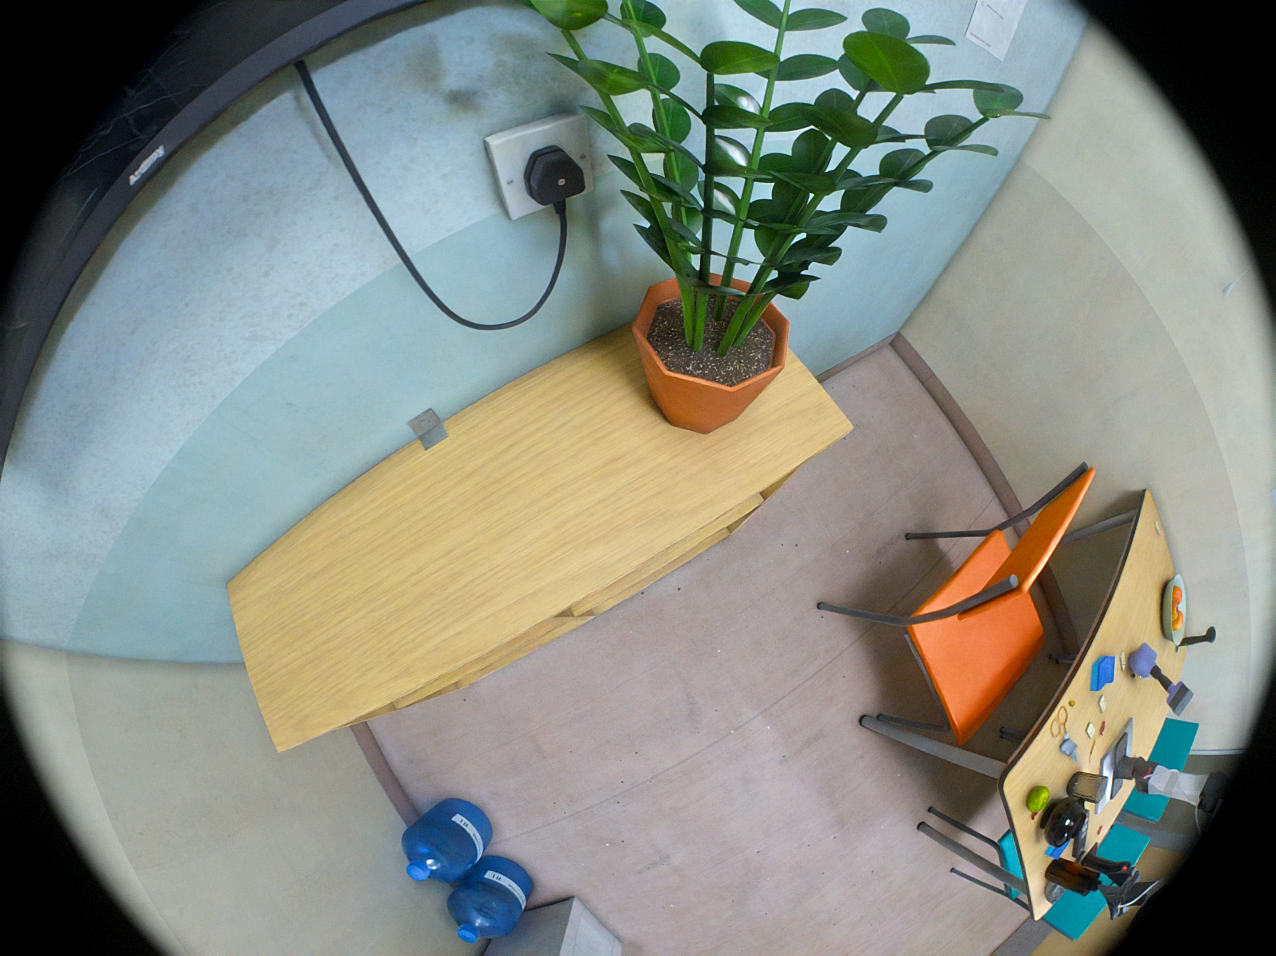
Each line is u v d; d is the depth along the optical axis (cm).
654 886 93.8
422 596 46.1
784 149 37.6
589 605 80.5
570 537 48.2
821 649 118.5
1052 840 27.5
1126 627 45.1
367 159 19.1
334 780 78.7
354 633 44.5
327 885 46.9
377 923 48.6
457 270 34.3
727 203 30.0
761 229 29.9
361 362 36.2
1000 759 97.6
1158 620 43.3
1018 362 96.4
